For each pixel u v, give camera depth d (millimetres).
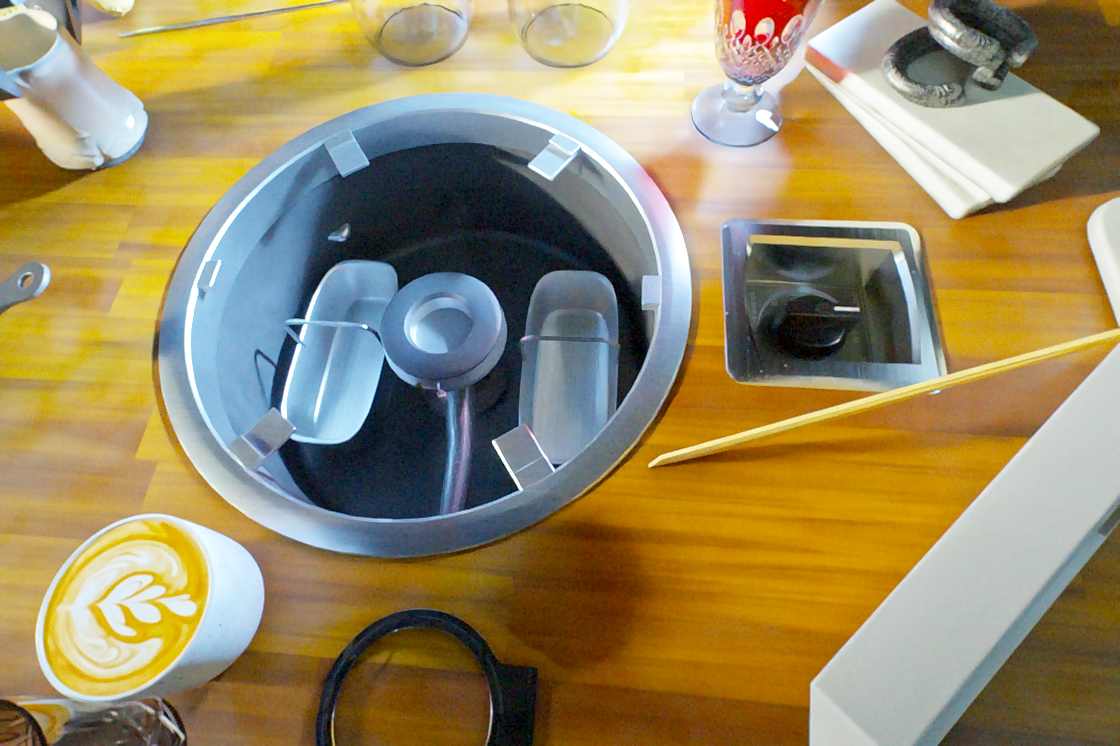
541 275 648
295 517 380
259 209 509
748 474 375
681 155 486
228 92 554
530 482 379
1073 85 488
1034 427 375
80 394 431
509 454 392
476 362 487
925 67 449
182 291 459
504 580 359
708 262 441
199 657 301
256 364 545
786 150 480
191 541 314
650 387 400
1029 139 414
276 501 385
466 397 532
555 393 589
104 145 498
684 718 323
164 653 292
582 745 321
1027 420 377
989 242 432
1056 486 156
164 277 470
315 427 589
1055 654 324
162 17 606
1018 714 314
